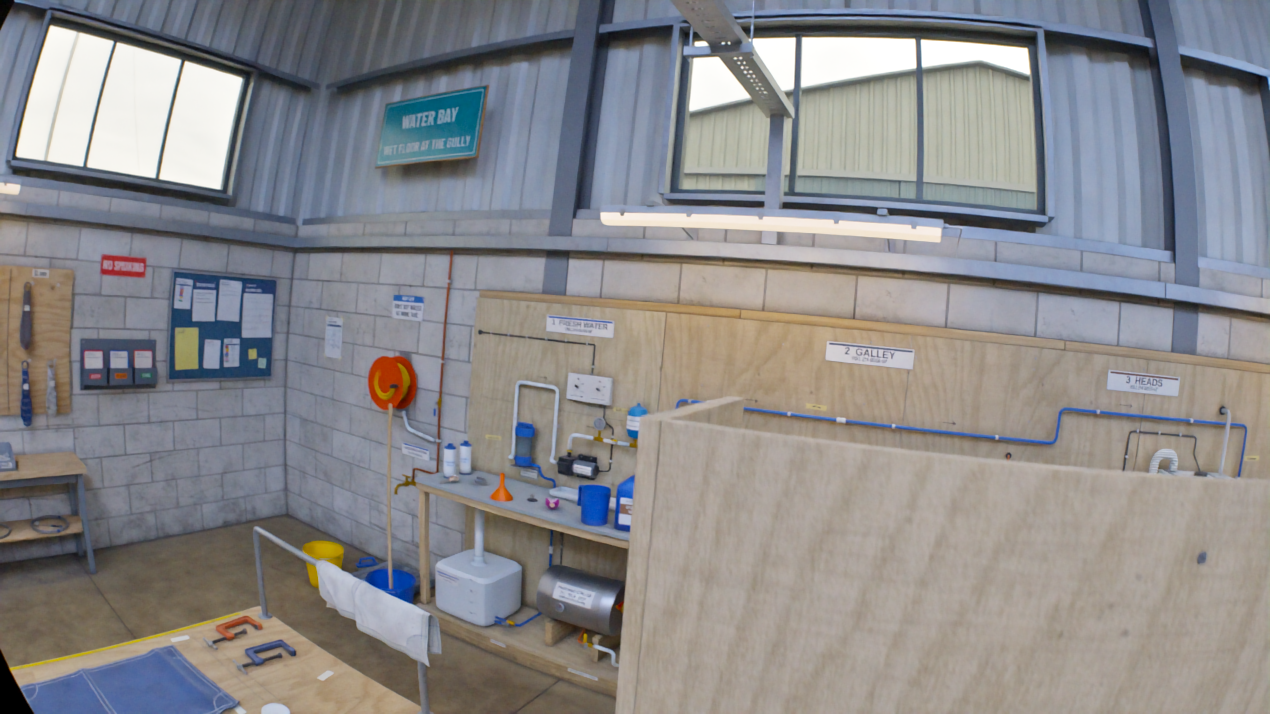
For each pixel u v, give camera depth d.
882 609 0.425
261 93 4.259
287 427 4.715
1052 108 2.796
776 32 3.315
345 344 4.397
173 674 1.203
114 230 3.100
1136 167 2.594
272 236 4.381
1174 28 2.436
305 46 4.587
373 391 4.022
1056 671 0.367
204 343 3.929
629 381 3.419
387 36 4.600
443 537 4.013
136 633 2.297
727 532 0.472
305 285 4.617
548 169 3.962
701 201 3.447
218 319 4.033
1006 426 2.680
